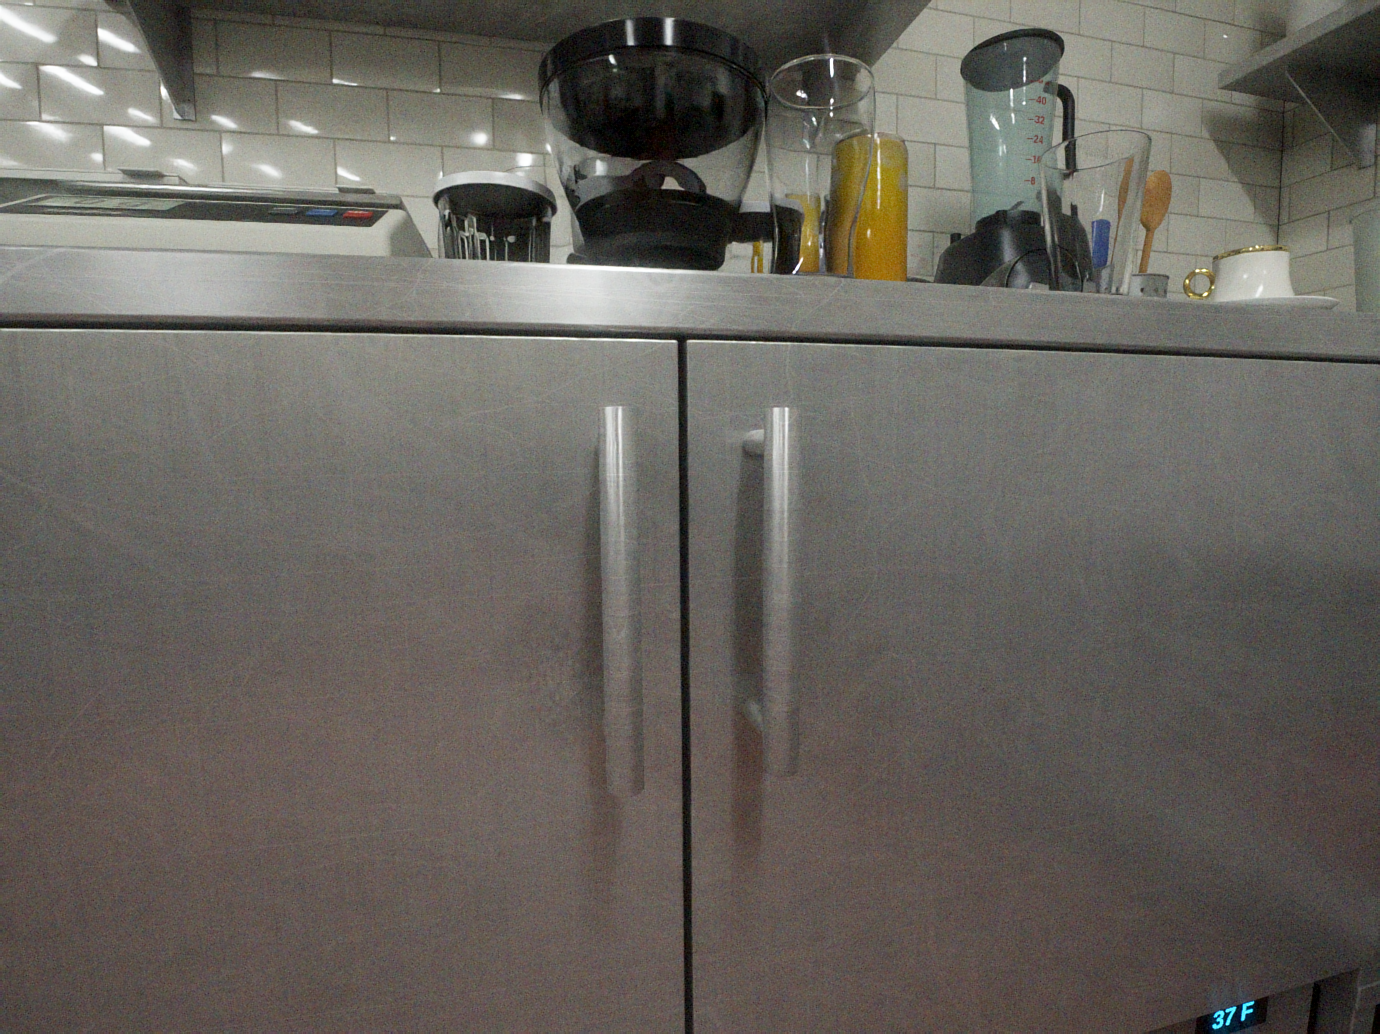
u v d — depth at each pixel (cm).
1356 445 55.5
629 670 36.6
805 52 104.5
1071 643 50.6
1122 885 54.3
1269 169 134.9
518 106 101.6
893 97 114.9
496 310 38.9
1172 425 50.7
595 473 41.2
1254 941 58.8
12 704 35.2
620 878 44.2
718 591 43.7
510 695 41.3
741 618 44.3
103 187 44.3
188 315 35.4
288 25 93.6
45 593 35.1
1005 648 49.2
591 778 43.1
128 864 37.3
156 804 37.4
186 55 90.6
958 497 47.1
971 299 45.8
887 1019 50.3
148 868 37.6
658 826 44.4
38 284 33.6
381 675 39.5
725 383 42.4
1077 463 49.1
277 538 37.5
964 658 48.5
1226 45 129.6
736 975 46.9
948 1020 51.7
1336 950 61.6
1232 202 133.5
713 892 45.9
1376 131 118.6
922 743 48.4
